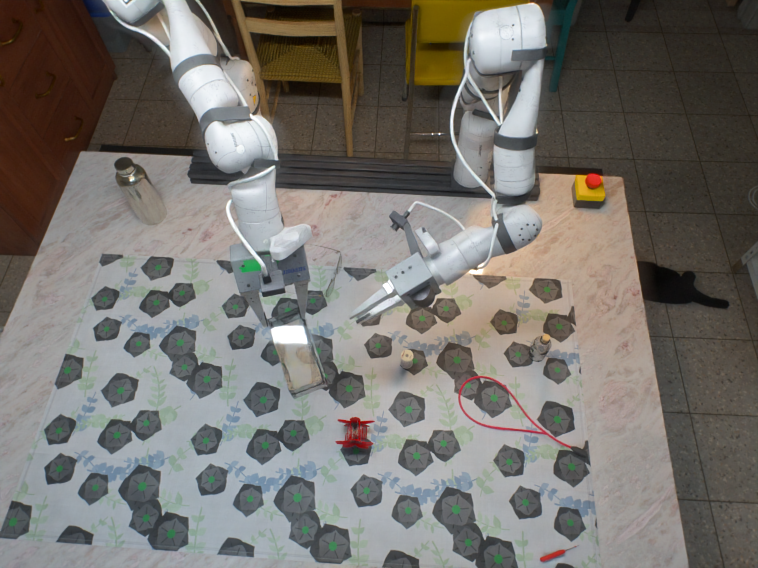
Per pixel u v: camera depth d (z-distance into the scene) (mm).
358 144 2733
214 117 842
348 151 2633
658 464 1221
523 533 1156
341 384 1313
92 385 1318
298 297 1061
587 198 1514
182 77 866
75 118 2563
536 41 849
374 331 1377
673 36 3087
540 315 1394
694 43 3058
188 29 872
